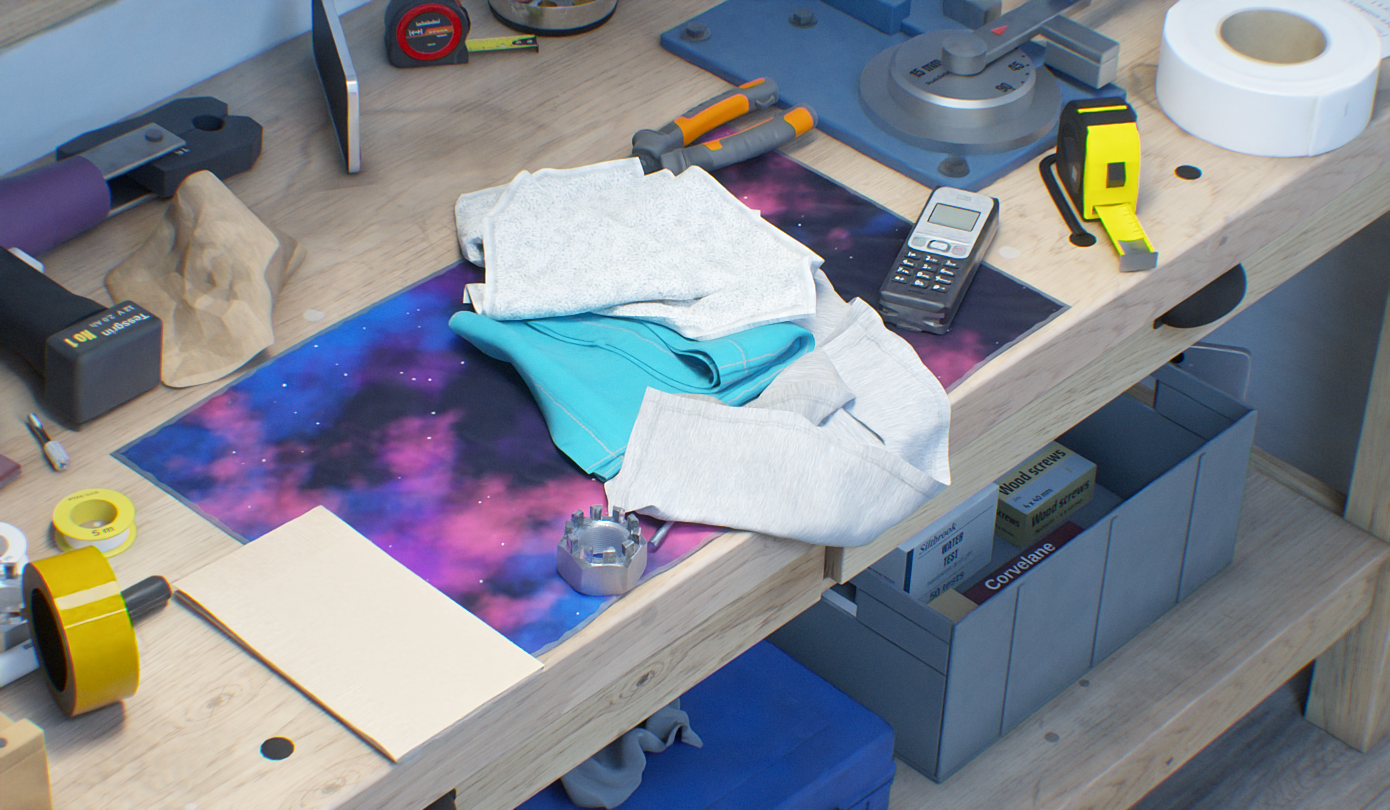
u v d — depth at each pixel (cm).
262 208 229.9
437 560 201.1
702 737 260.4
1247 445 288.2
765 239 225.0
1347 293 313.1
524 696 193.8
